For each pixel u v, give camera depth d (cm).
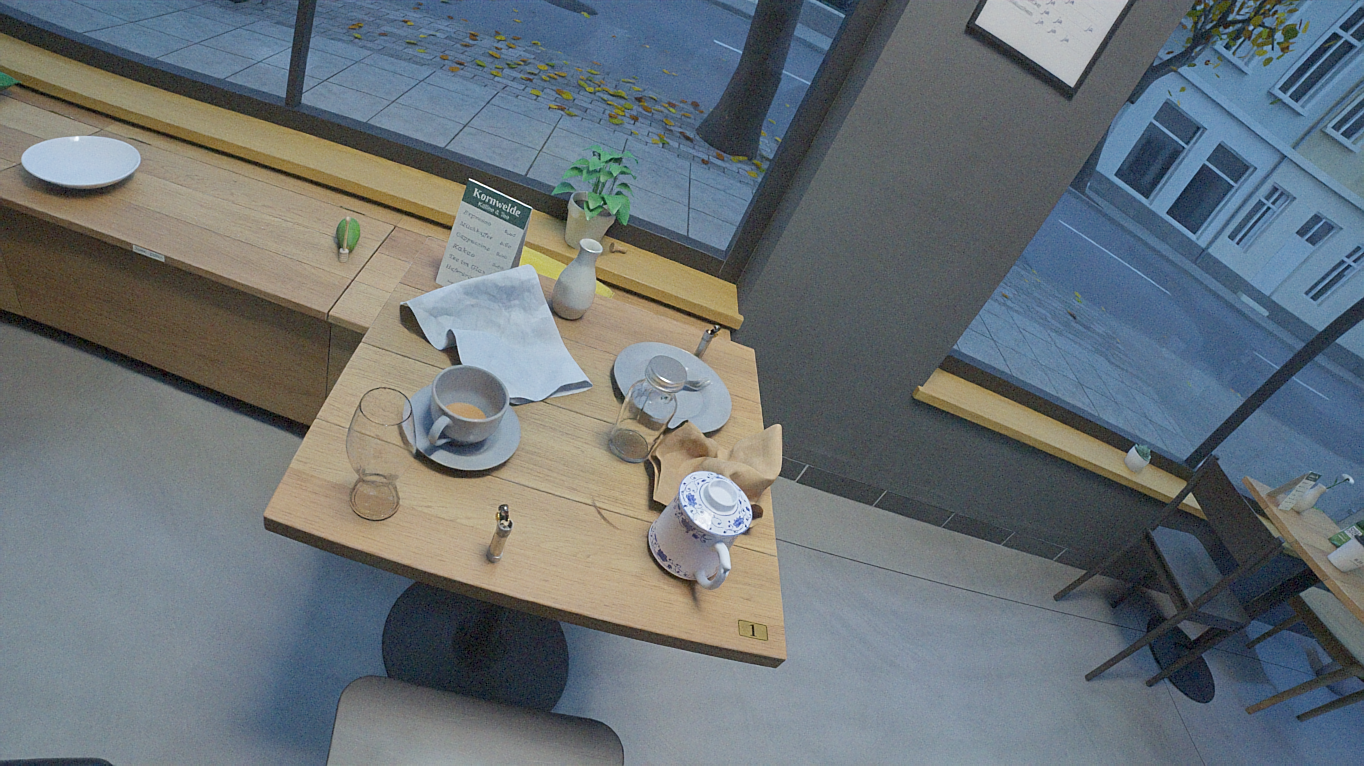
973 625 197.6
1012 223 155.4
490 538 71.2
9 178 114.0
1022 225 155.4
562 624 147.8
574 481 82.0
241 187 143.7
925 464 208.6
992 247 160.0
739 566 82.0
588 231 165.2
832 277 168.6
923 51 131.5
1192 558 194.4
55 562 105.7
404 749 74.6
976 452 204.5
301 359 137.1
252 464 142.9
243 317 130.6
